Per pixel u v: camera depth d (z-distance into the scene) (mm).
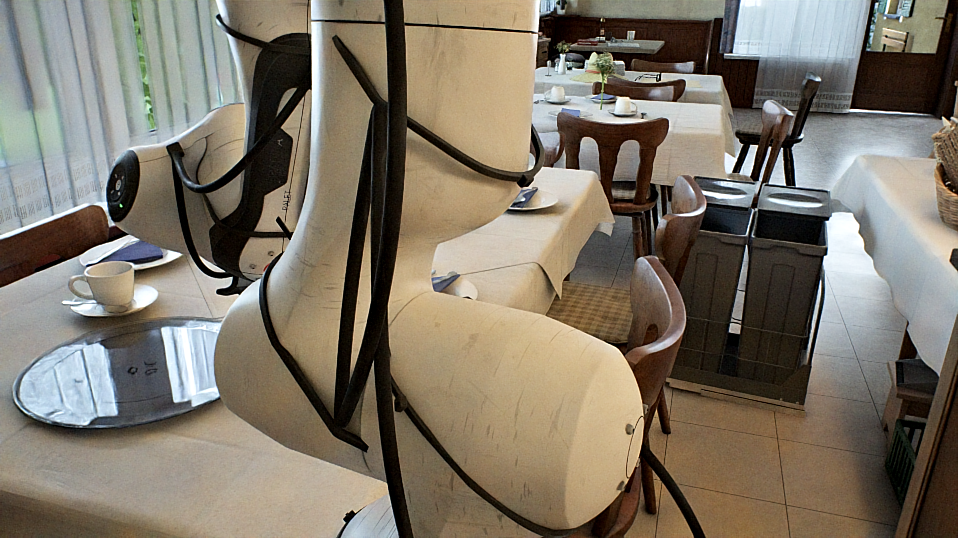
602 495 349
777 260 2276
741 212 2600
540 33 6574
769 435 2301
